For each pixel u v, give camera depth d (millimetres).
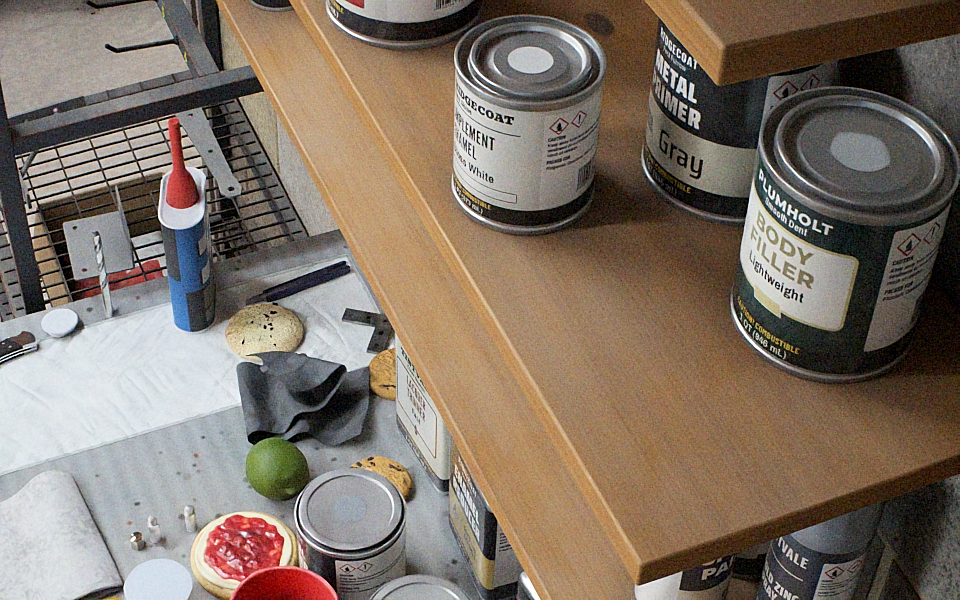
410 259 1431
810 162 859
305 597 1659
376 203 1476
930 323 953
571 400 911
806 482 877
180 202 1861
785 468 883
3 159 1845
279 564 1736
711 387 919
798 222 853
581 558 1232
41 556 1747
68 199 2775
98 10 3917
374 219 1463
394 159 1044
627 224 1002
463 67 947
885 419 905
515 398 1331
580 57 953
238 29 1644
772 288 896
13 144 1837
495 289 965
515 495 1269
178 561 1762
